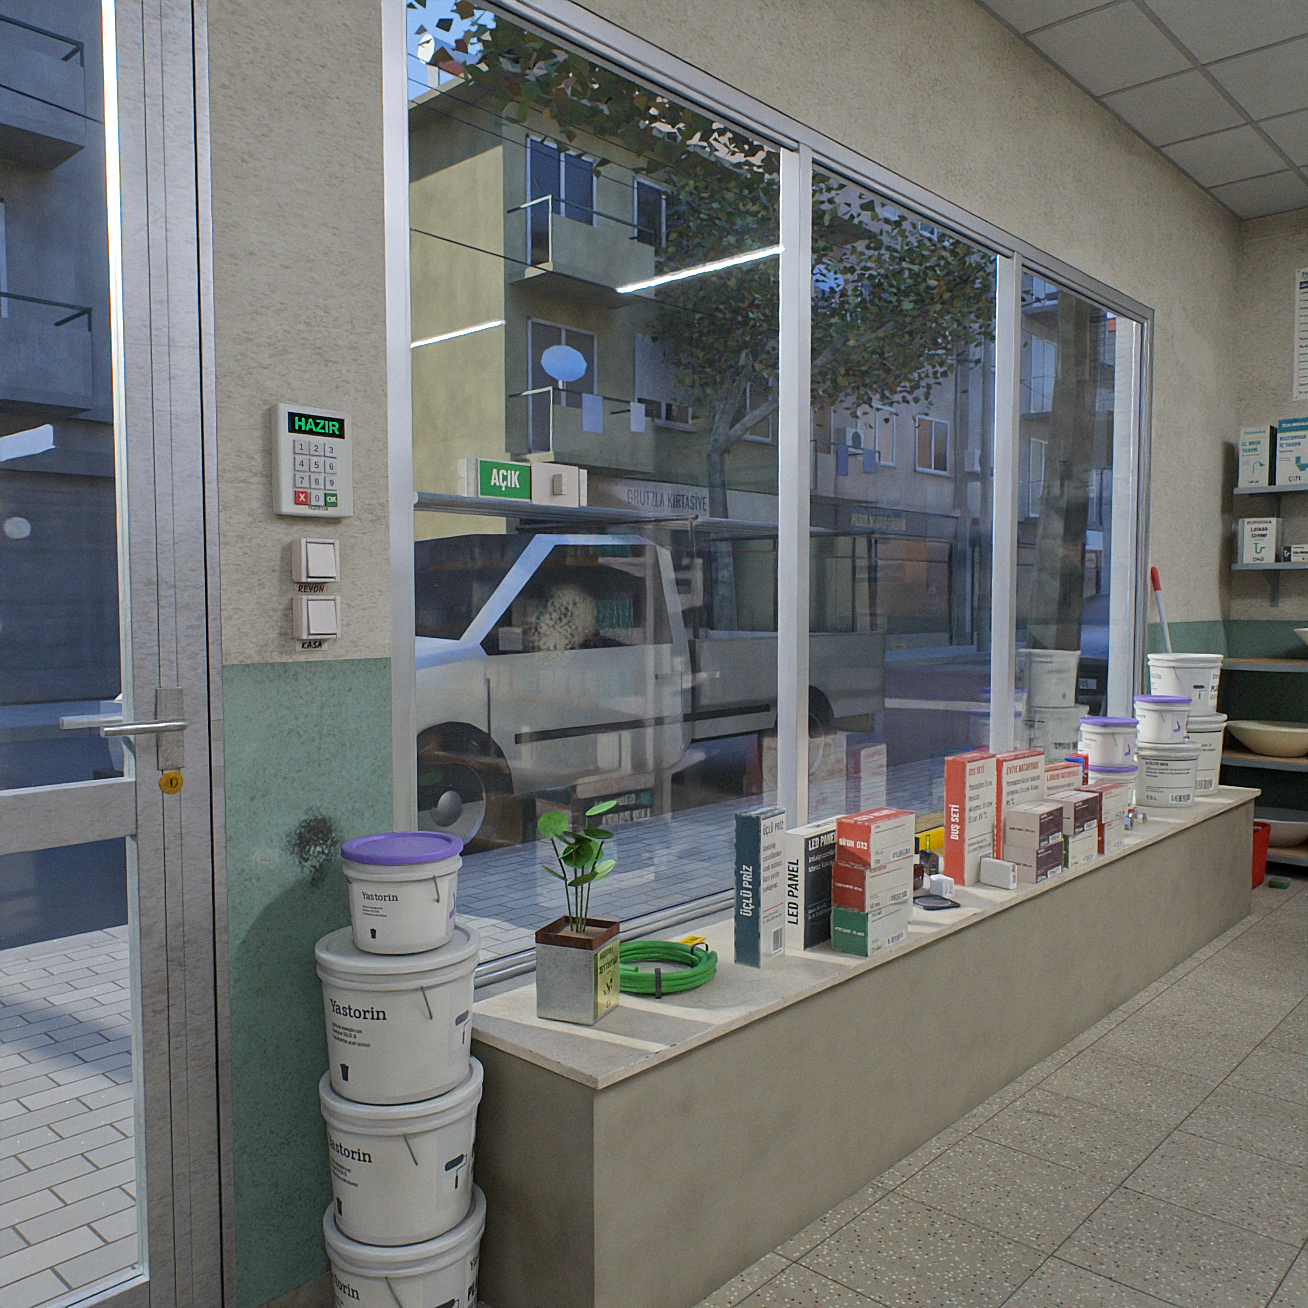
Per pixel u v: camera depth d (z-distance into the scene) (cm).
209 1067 171.7
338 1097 172.2
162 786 164.7
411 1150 168.8
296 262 177.3
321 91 179.3
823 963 223.0
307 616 178.2
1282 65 374.2
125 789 161.0
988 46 340.9
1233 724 520.5
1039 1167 238.5
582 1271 175.3
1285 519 520.5
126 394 159.1
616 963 198.2
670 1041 183.7
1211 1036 309.9
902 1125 241.3
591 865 198.8
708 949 232.0
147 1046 164.6
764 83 262.0
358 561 187.4
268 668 176.3
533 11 212.2
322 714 183.6
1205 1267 202.7
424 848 176.8
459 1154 175.2
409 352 194.8
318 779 183.5
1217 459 515.5
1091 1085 278.8
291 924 180.9
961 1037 259.7
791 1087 210.4
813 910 233.4
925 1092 248.2
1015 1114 263.0
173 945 166.9
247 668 173.8
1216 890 397.4
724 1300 193.4
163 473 163.3
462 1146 175.8
